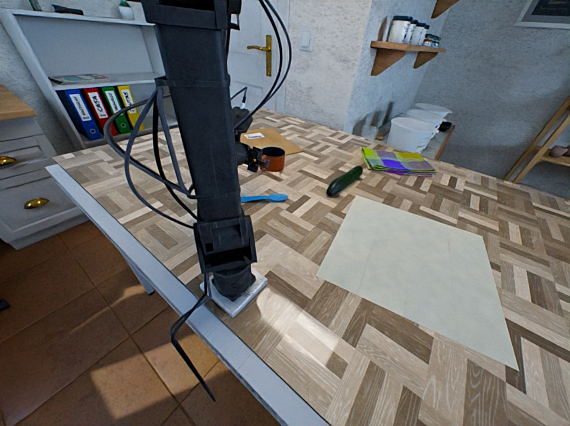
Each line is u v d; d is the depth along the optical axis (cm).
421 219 57.1
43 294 111.7
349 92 107.9
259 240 46.9
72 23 144.7
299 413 26.2
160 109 19.0
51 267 123.8
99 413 80.1
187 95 18.9
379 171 76.6
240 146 51.4
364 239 49.6
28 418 77.7
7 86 136.2
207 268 30.5
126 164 23.2
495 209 63.7
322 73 111.3
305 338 32.5
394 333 34.1
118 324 103.7
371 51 105.0
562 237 56.0
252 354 30.6
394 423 26.0
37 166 118.6
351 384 28.6
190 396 85.7
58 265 125.1
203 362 94.7
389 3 98.8
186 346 98.8
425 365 31.0
